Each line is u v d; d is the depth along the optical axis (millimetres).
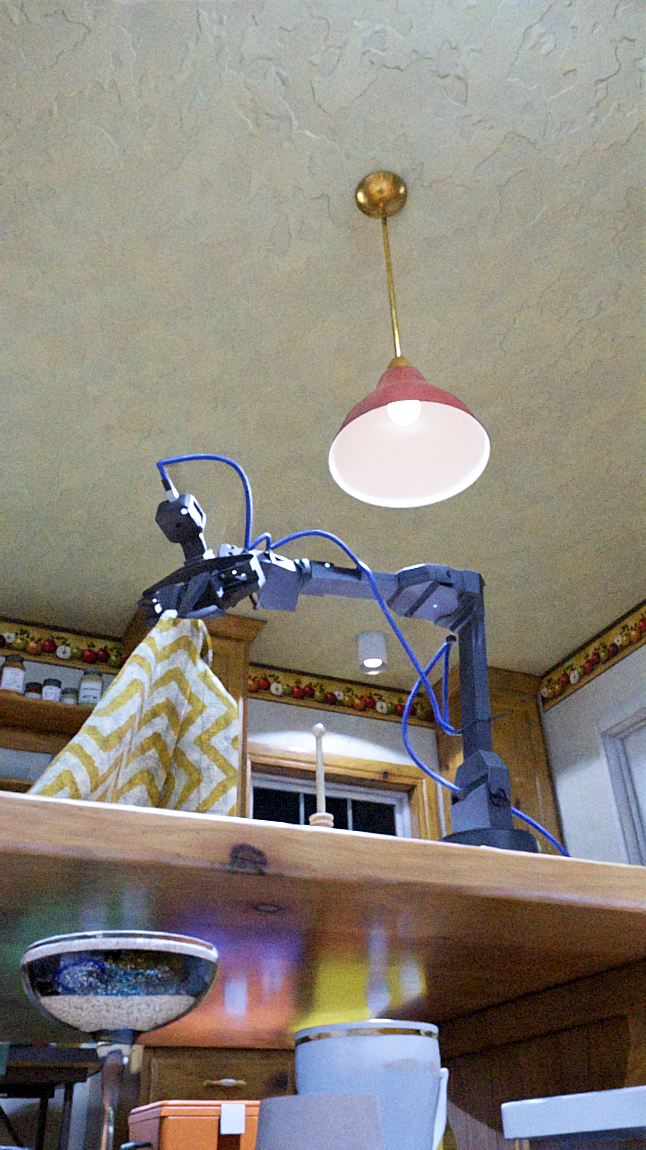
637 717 3731
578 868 836
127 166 2137
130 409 2784
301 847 732
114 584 3557
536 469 3081
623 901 839
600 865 849
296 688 4146
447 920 848
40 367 2634
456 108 2051
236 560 1092
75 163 2127
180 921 816
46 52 1923
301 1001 1157
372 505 3210
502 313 2531
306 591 1254
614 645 3912
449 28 1911
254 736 3929
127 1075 2649
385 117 2062
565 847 3921
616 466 3084
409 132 2093
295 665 4146
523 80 2005
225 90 2000
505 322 2557
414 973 1041
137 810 693
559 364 2694
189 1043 1411
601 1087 1051
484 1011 1251
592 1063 1071
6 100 2002
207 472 3034
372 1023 516
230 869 702
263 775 3932
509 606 3795
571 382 2756
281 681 4132
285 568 1212
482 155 2145
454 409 1801
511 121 2080
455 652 4100
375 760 4099
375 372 2694
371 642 3893
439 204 2247
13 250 2313
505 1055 1212
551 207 2265
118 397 2741
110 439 2889
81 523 3235
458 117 2068
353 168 2161
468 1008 1245
